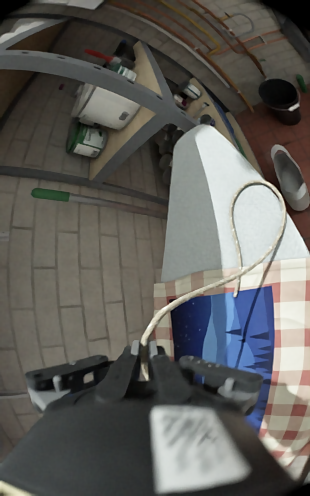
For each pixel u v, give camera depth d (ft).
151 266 2.421
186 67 2.180
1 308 1.231
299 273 0.633
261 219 0.800
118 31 1.210
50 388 0.229
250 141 3.241
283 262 0.704
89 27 1.017
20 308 1.352
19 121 1.492
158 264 2.505
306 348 0.545
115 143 1.549
